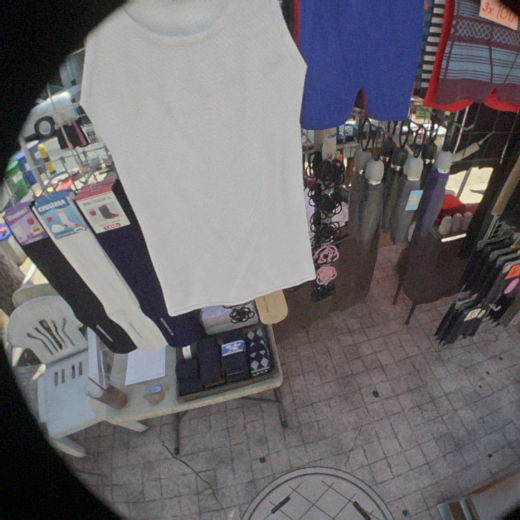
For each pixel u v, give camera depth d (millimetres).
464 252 1415
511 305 1534
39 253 559
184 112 338
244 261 533
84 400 1280
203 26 287
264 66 334
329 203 716
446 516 1210
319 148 681
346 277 1877
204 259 502
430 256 1584
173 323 807
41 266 579
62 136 2223
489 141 917
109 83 292
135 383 1118
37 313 1301
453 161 899
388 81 512
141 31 262
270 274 587
